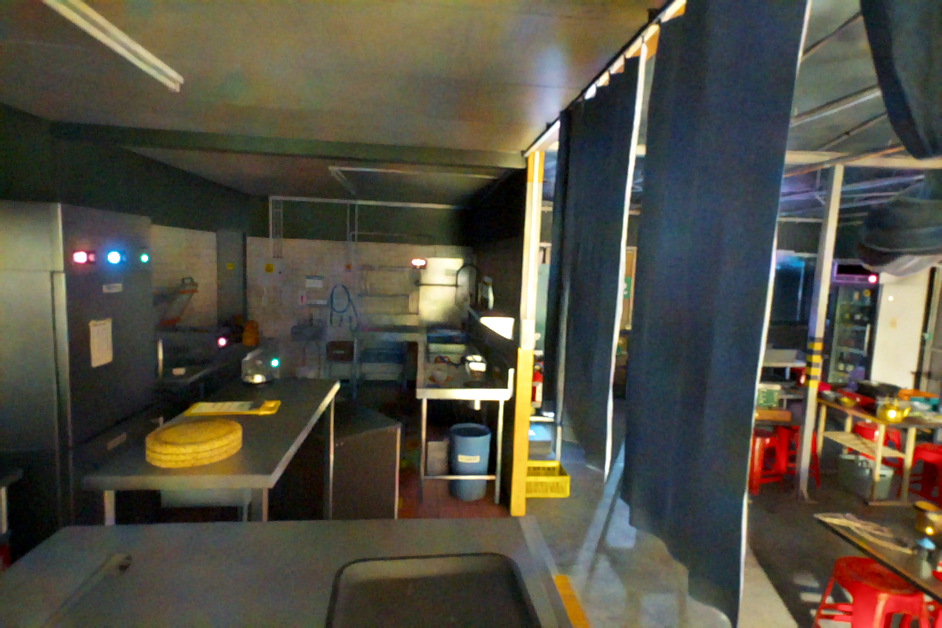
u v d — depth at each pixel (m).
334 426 2.832
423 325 6.863
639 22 1.531
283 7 1.527
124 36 1.773
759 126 0.979
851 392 4.228
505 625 0.587
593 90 2.038
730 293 1.018
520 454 3.522
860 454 4.751
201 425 0.944
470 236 6.829
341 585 0.620
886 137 3.426
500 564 0.682
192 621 0.582
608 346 1.687
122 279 2.593
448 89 2.177
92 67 2.137
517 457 3.523
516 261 3.631
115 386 2.564
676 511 1.210
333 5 1.499
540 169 3.323
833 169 3.803
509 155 3.355
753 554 3.235
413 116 2.610
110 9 1.608
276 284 6.577
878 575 2.333
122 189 3.832
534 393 3.510
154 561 0.690
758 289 0.971
